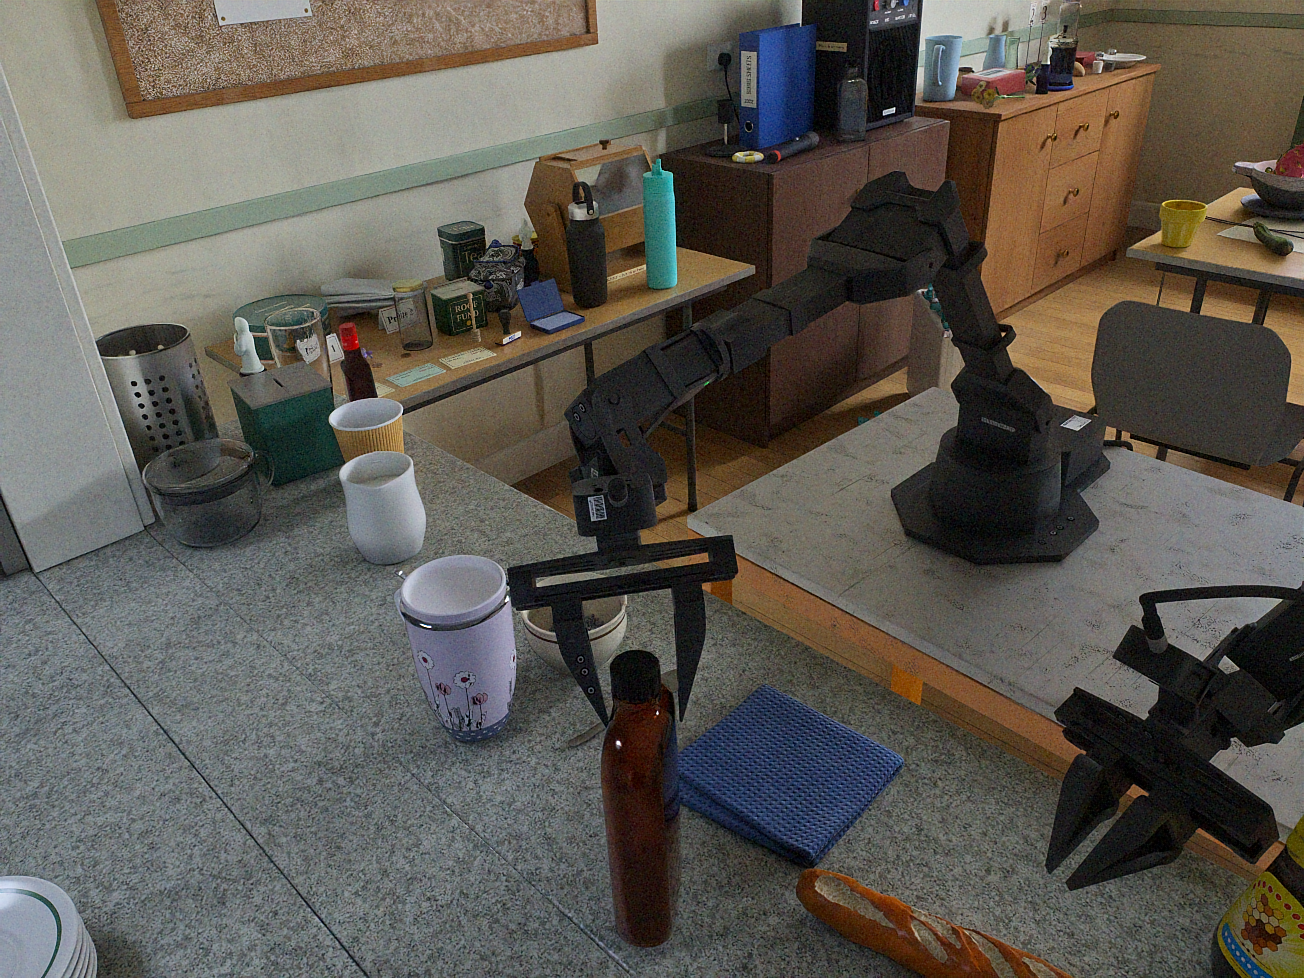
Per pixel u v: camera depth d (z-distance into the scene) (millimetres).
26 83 1925
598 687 659
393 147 2494
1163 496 1142
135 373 1232
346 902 746
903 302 3501
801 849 753
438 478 1298
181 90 2105
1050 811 790
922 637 947
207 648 1015
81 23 1955
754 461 3177
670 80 3050
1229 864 1810
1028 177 3795
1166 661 628
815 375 3271
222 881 768
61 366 1094
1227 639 721
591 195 2275
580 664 656
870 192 860
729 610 1031
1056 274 4244
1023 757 2053
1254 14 4420
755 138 3067
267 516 1235
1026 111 3598
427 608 817
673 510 2944
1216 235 2597
